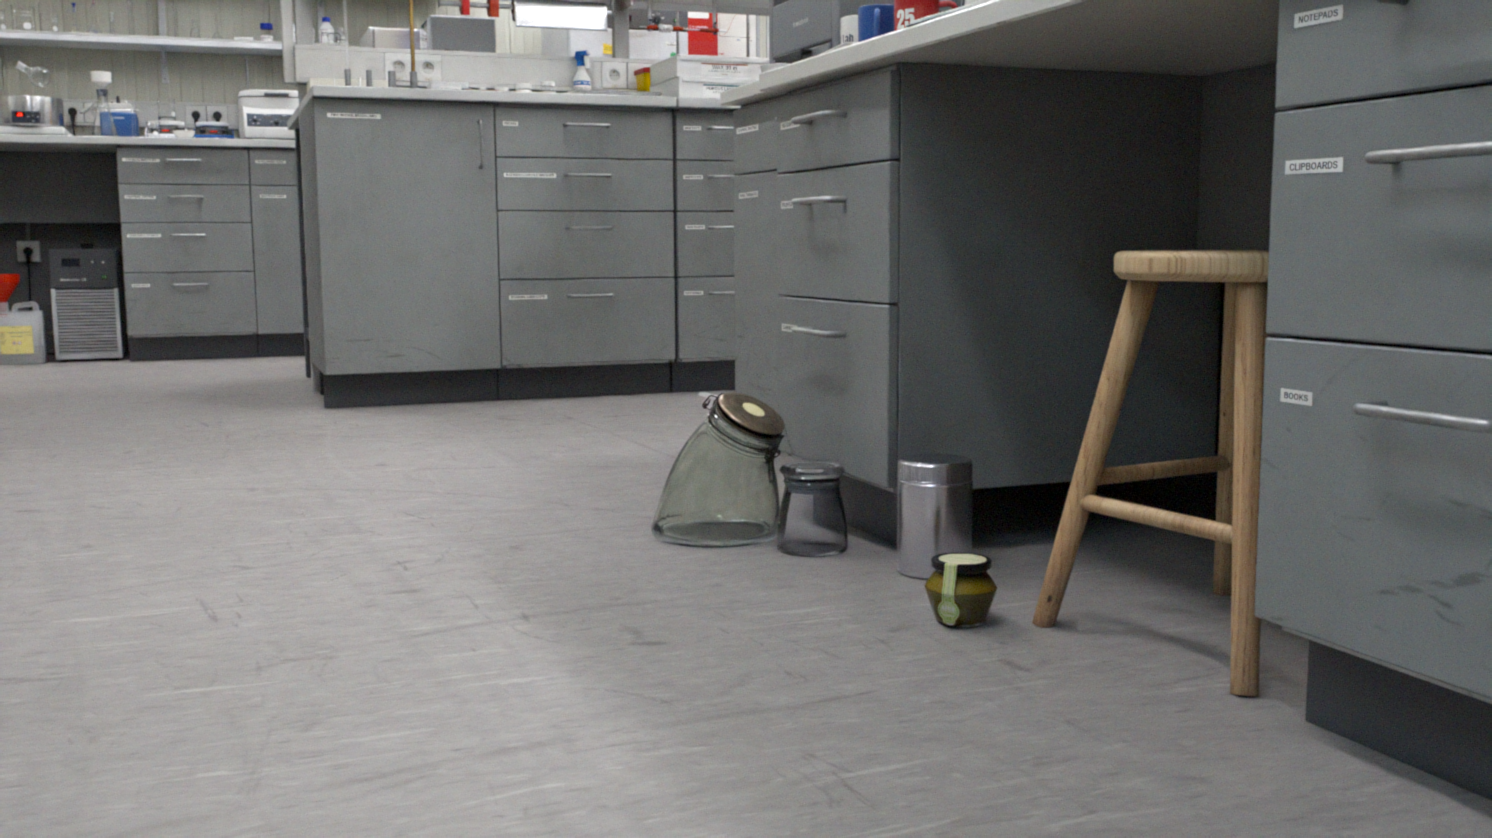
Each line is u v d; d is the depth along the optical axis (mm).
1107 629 1684
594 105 4154
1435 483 1114
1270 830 1106
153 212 5678
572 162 4152
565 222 4165
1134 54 1891
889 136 1962
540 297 4164
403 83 4431
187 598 1860
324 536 2253
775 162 2950
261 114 5860
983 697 1435
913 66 1960
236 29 6370
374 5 6571
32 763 1267
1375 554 1176
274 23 6424
